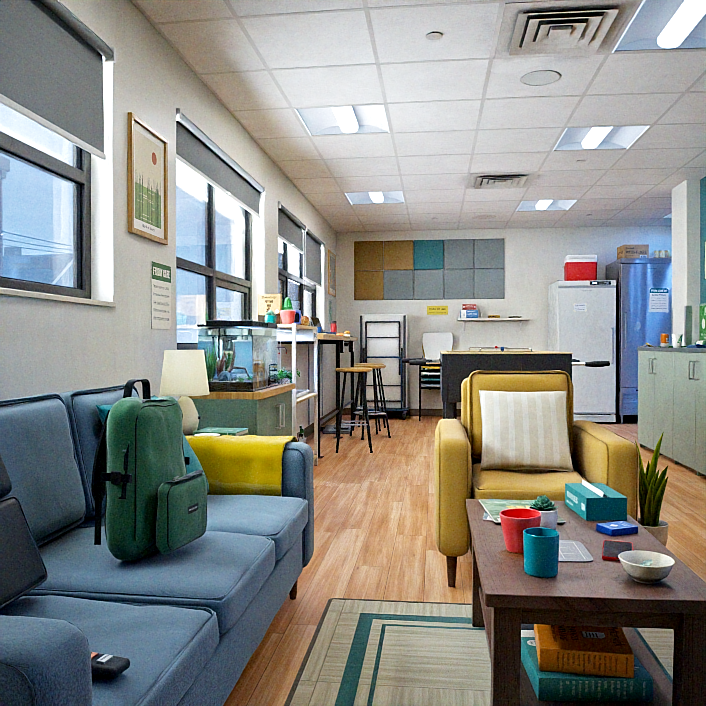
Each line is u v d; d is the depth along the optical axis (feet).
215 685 4.751
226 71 12.207
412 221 27.358
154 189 10.428
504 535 5.668
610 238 28.433
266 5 9.804
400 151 17.396
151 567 5.141
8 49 6.919
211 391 11.472
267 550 5.879
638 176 19.895
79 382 8.269
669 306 25.715
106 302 8.852
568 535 6.112
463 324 29.252
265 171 17.430
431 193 22.267
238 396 11.378
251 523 6.554
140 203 9.930
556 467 9.130
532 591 4.725
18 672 2.554
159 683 3.571
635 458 8.166
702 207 20.051
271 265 18.095
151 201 10.319
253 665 6.536
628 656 4.919
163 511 5.170
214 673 4.728
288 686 6.127
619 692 4.921
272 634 7.251
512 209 24.900
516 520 5.528
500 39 10.895
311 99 13.656
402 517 12.211
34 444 5.716
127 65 9.522
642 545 5.779
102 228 9.137
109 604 4.570
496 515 6.727
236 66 11.989
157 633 4.096
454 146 16.950
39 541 5.656
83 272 9.016
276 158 18.015
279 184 19.013
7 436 5.379
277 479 7.902
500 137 16.194
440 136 16.129
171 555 5.456
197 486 5.550
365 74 12.384
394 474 16.276
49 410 6.031
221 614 4.718
